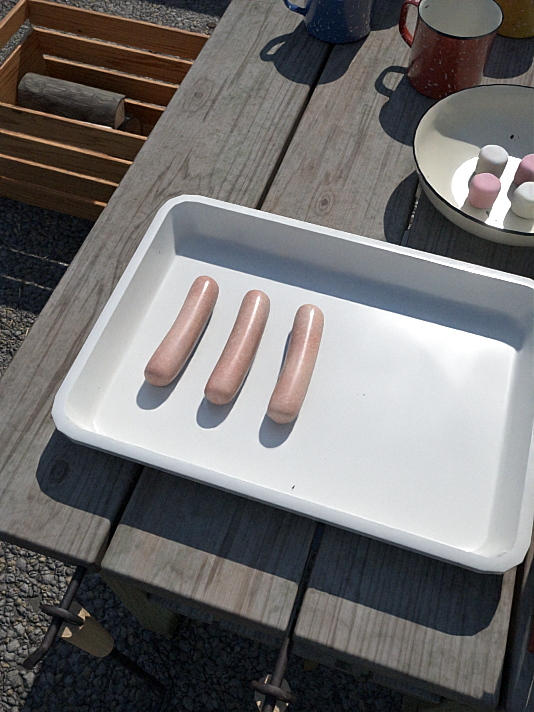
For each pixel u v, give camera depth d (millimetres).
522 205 640
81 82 1757
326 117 737
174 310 600
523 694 446
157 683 907
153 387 560
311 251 615
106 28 1592
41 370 570
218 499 513
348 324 594
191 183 684
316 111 742
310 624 468
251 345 555
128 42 1605
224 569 486
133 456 488
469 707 773
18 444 535
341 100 751
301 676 1124
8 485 518
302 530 502
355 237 596
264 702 458
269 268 625
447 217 622
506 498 498
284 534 500
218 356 576
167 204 615
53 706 1098
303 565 490
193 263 627
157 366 540
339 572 486
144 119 1794
